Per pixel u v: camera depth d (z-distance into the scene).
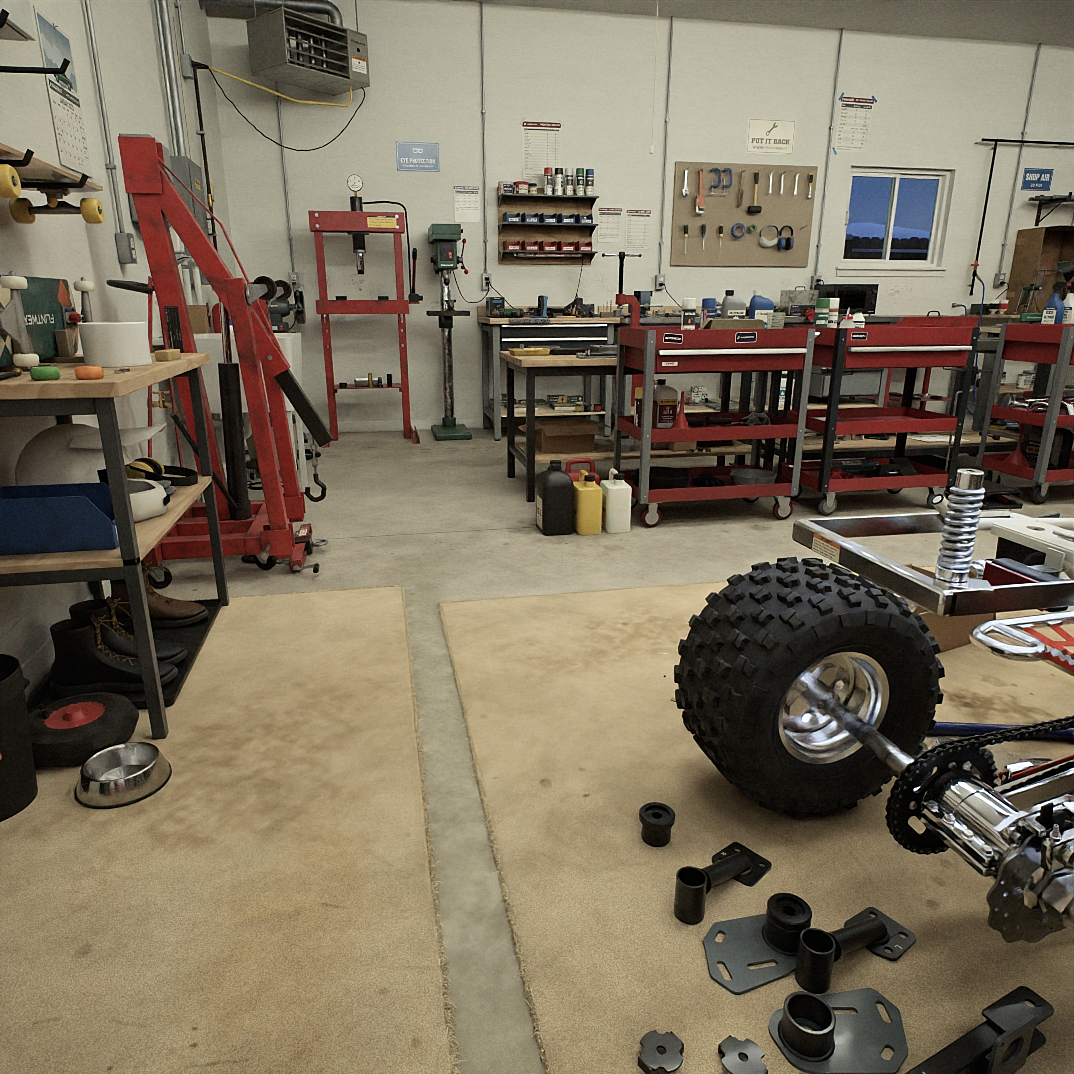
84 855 1.458
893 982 1.185
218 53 5.273
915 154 6.451
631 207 6.121
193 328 3.965
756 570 1.588
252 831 1.523
